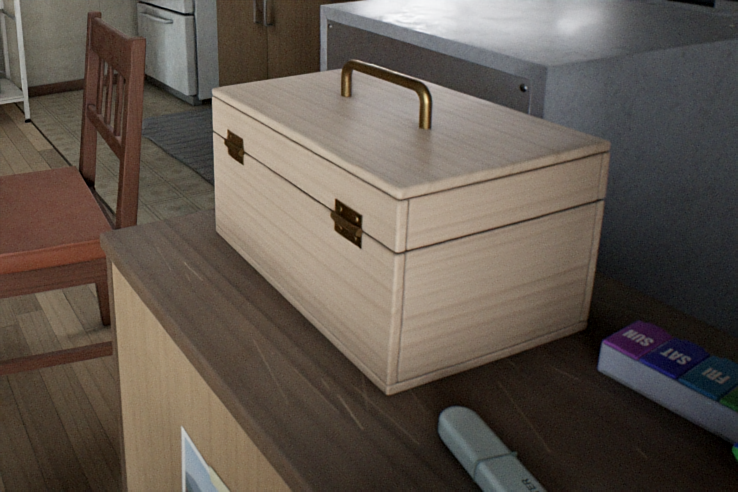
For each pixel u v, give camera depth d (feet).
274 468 1.381
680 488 1.128
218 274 2.057
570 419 1.343
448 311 1.478
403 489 1.236
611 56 2.351
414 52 3.036
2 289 4.381
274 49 9.831
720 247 2.651
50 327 5.912
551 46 2.555
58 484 4.229
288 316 1.819
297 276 1.819
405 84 1.739
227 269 2.080
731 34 2.507
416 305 1.450
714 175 2.559
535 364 1.523
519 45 2.609
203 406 1.734
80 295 6.372
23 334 5.840
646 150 2.461
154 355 2.042
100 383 5.153
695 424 1.266
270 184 1.908
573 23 2.907
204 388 1.713
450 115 1.775
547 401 1.404
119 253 2.231
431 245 1.434
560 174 1.484
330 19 3.728
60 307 6.202
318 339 1.711
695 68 2.429
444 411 1.354
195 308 1.895
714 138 2.519
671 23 2.766
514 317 1.537
